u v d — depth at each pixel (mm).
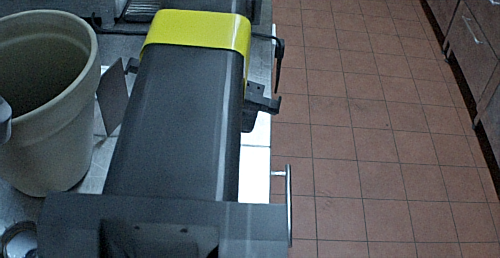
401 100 2193
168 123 180
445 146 1993
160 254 161
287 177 801
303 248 1627
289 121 2061
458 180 1859
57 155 565
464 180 1860
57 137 536
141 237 150
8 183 663
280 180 1835
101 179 679
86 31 586
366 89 2235
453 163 1925
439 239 1658
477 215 1735
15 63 649
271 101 478
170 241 154
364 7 2780
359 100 2177
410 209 1753
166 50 215
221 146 173
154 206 147
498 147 1762
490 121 1845
